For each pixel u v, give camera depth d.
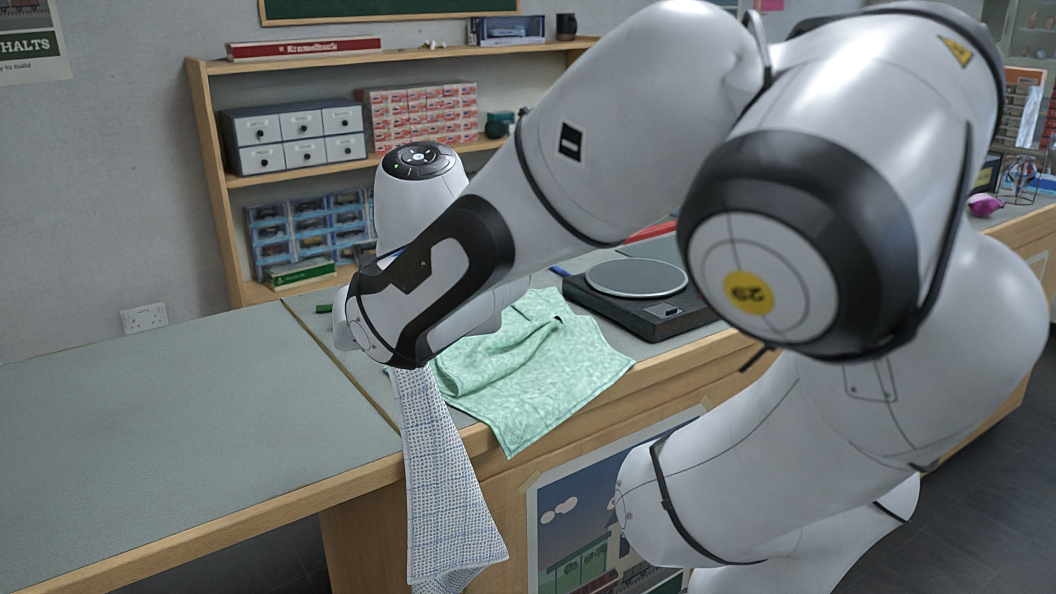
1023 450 2.421
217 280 2.598
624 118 0.363
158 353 1.213
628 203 0.406
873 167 0.270
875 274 0.269
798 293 0.279
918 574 1.912
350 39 2.430
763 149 0.282
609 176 0.392
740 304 0.300
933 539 2.035
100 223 2.314
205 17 2.293
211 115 2.177
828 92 0.297
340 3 2.512
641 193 0.395
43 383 1.118
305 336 1.268
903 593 1.852
